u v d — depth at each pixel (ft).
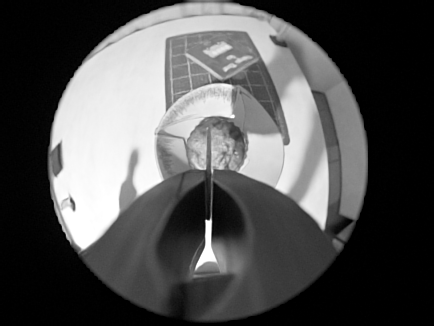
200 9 0.728
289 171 0.807
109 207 0.815
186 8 0.696
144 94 0.817
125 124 0.817
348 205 2.644
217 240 0.211
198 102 0.652
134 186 0.814
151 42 0.822
